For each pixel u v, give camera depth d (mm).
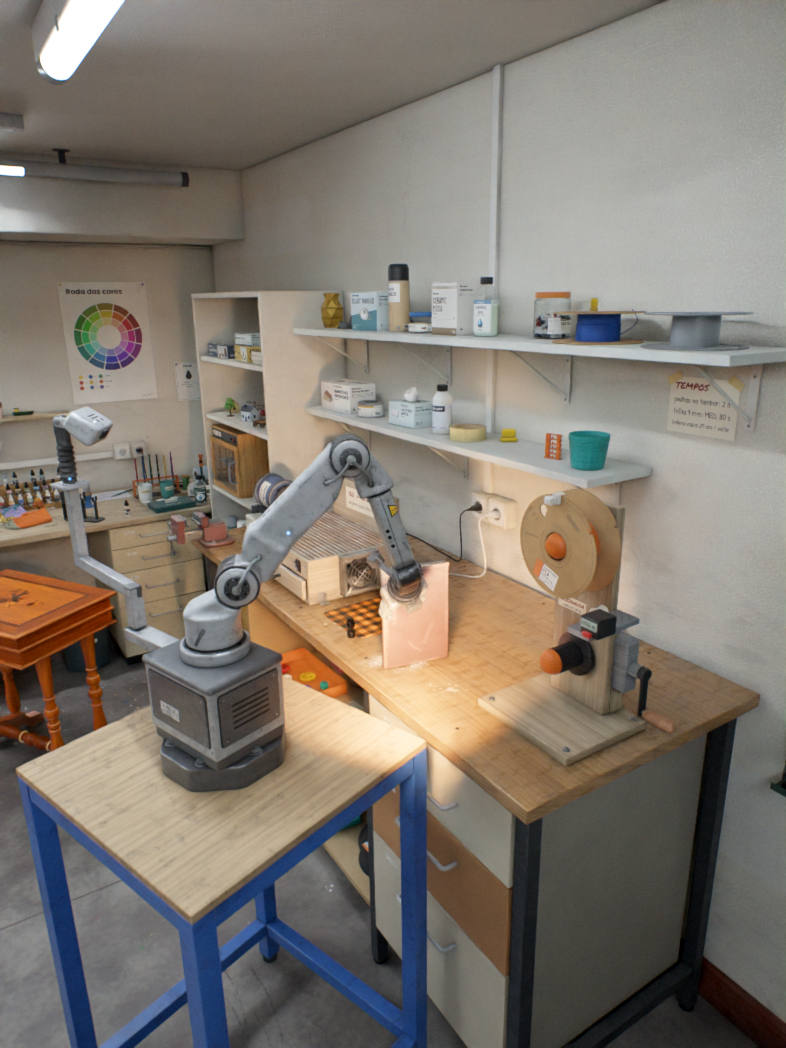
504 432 2046
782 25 1321
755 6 1355
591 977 1600
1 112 2319
